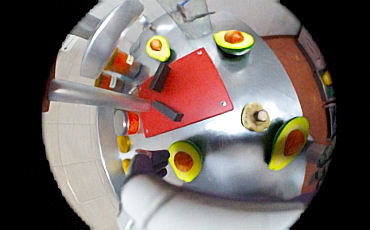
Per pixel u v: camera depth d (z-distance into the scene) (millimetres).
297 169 88
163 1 276
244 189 138
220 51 168
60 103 104
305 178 400
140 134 254
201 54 171
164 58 208
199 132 183
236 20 144
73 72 149
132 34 472
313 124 455
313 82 411
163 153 79
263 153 131
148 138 239
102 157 234
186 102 181
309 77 445
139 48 395
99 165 217
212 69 162
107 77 237
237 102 156
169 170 210
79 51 148
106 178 219
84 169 152
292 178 91
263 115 108
